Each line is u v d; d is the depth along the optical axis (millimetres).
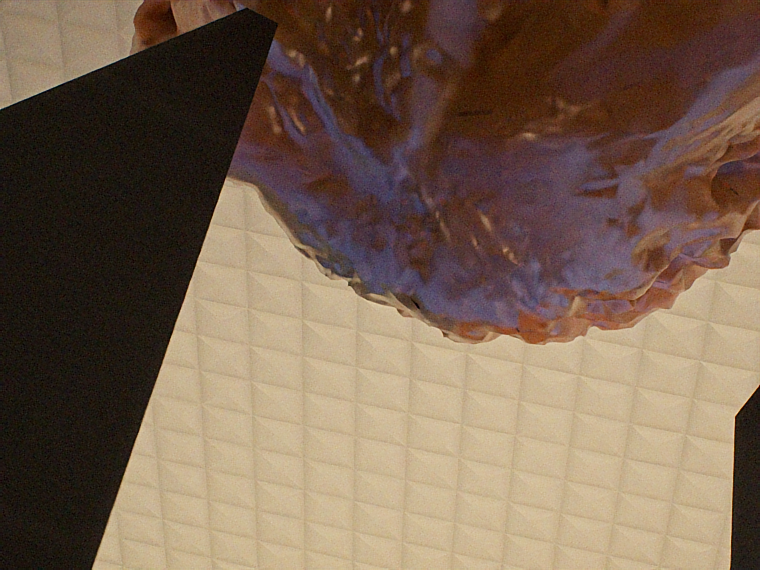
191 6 109
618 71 98
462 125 100
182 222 71
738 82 100
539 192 102
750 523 98
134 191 72
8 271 63
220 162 77
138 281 66
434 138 101
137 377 62
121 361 62
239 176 110
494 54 99
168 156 75
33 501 54
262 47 88
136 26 117
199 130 78
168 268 68
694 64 98
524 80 98
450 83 99
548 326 110
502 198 103
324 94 102
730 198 108
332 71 101
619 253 105
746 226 110
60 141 72
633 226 104
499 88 99
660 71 98
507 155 100
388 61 100
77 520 55
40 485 55
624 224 104
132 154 74
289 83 103
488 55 99
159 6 117
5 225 65
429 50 98
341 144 104
